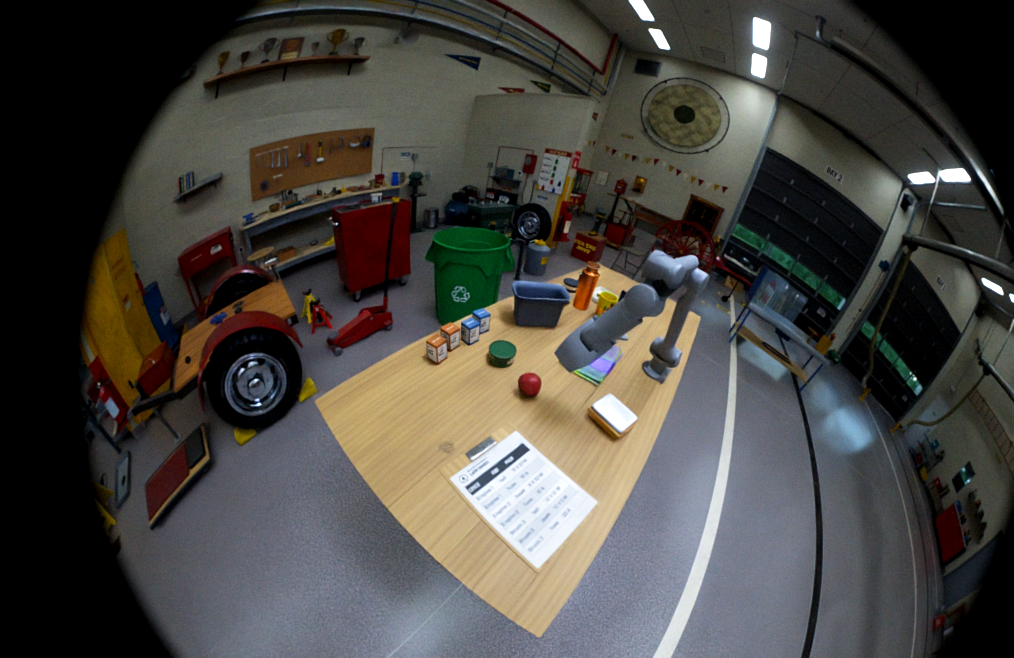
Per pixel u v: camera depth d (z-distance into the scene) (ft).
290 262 7.275
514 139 11.052
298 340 3.771
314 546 2.731
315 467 3.681
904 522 4.844
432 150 11.130
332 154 6.823
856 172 9.274
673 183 20.900
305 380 4.871
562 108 9.003
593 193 25.731
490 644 2.609
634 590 3.623
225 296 3.390
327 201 7.171
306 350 5.480
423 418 2.119
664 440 6.299
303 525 2.874
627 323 1.790
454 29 5.410
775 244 18.153
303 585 2.175
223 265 5.015
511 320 3.437
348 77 4.555
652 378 3.235
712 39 7.369
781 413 8.538
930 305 8.235
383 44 4.234
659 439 6.289
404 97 7.484
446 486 1.767
